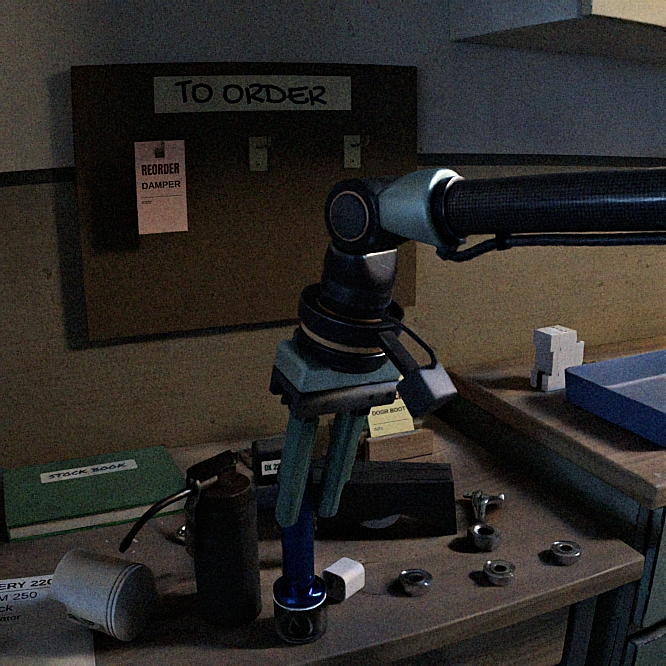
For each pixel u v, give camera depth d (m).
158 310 0.939
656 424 0.812
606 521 0.814
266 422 1.050
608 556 0.705
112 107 0.856
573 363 1.016
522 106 1.081
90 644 0.583
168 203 0.880
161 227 0.884
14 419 0.916
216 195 0.931
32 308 0.893
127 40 0.856
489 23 0.915
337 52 0.958
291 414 0.488
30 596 0.646
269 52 0.925
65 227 0.885
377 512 0.751
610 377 0.999
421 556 0.724
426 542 0.750
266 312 0.994
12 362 0.899
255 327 1.010
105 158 0.868
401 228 0.424
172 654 0.577
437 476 0.752
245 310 0.982
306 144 0.958
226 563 0.598
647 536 0.785
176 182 0.878
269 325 1.017
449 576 0.688
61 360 0.922
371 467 0.779
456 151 1.058
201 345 0.988
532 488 0.859
